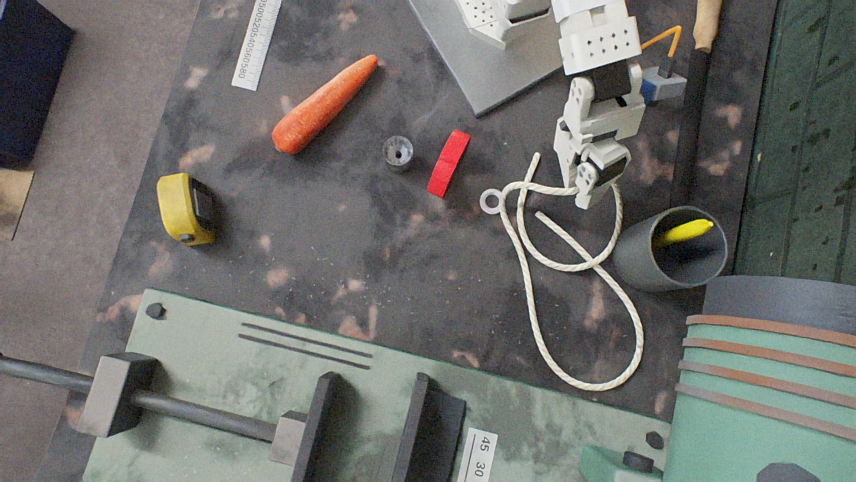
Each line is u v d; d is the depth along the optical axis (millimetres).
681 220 587
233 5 676
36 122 1547
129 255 629
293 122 612
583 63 423
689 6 686
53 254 1524
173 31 1626
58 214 1541
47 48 1535
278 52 668
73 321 1498
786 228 572
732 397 230
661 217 543
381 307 625
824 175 535
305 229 637
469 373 567
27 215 1539
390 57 670
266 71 664
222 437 554
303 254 632
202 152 648
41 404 1466
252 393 561
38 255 1523
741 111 666
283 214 639
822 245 513
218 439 554
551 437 559
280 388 562
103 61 1609
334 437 556
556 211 645
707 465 233
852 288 218
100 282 1515
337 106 632
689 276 591
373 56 648
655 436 554
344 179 646
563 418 562
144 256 629
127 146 1573
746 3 687
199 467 549
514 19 583
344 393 562
